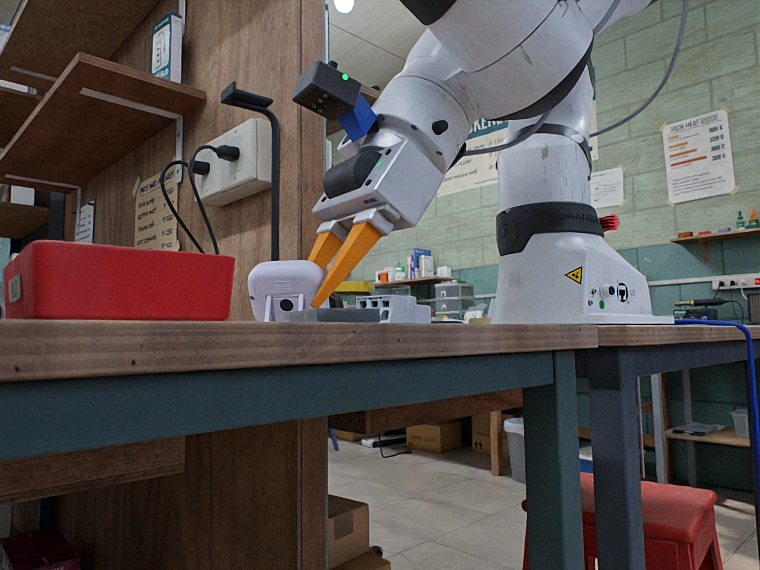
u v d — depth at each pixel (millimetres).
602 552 494
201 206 717
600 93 3142
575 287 598
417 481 2785
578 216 620
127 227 1195
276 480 729
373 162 441
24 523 1728
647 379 2871
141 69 1185
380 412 914
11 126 1743
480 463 3156
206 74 950
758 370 881
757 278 2514
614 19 621
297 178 732
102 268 197
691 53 2801
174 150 1033
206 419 212
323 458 724
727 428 2490
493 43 405
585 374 521
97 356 174
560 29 404
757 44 2593
